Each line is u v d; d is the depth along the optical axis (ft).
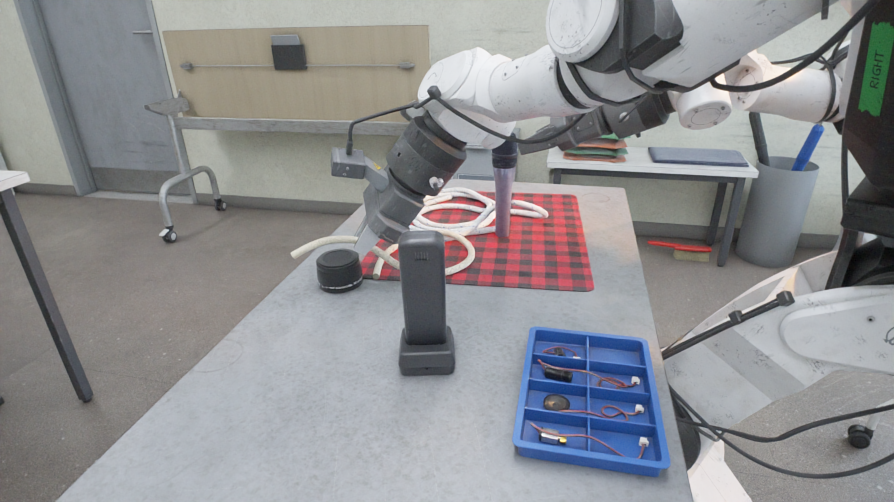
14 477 4.451
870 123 1.382
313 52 8.124
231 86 8.715
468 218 3.355
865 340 1.562
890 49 1.269
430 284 1.810
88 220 9.961
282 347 2.149
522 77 1.703
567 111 1.645
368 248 2.497
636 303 2.396
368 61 7.994
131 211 10.345
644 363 1.924
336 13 8.345
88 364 5.892
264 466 1.594
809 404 5.062
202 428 1.742
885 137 1.344
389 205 2.264
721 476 2.507
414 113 7.551
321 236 9.013
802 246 8.216
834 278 1.693
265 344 2.171
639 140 8.128
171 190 11.101
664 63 1.267
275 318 2.349
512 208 3.497
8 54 10.122
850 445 4.578
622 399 1.796
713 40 1.173
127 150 10.919
